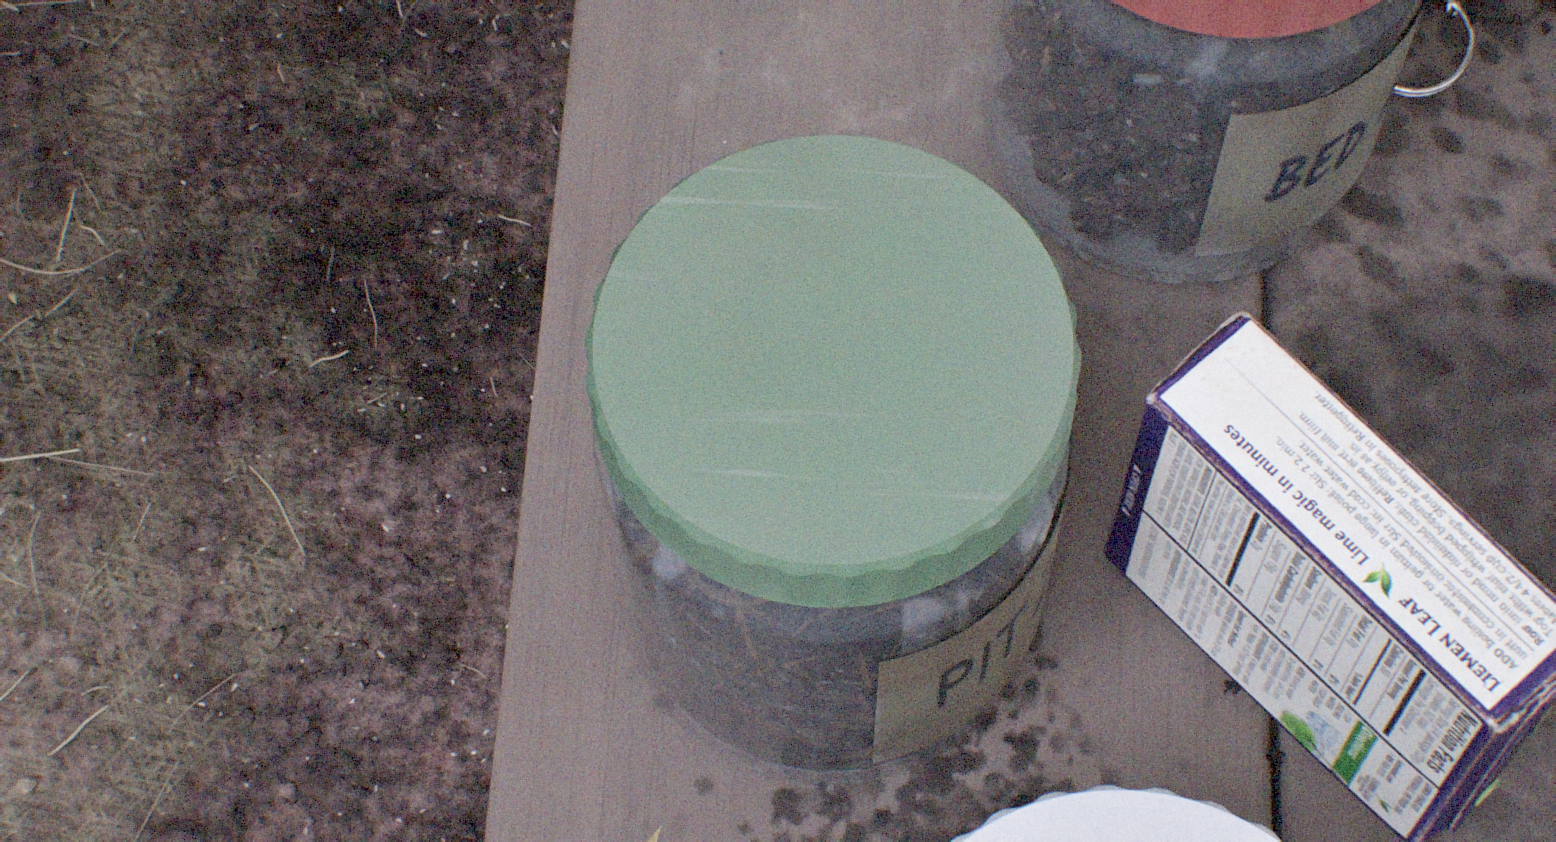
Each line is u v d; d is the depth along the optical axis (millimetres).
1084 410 568
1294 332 575
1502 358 571
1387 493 479
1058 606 549
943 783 533
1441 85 594
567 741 538
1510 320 575
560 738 539
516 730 539
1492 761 486
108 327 1483
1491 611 470
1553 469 561
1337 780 530
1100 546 555
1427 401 568
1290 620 498
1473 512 557
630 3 613
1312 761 535
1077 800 416
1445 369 569
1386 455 482
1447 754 482
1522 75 602
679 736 539
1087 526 557
